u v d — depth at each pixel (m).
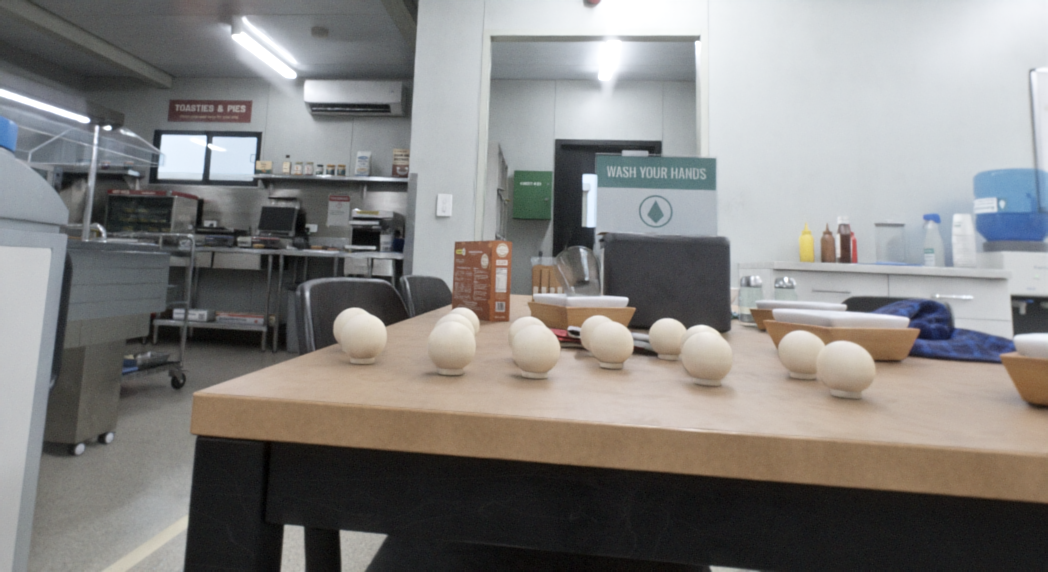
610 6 3.493
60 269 1.355
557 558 0.841
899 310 0.837
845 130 3.266
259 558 0.388
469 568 0.799
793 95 3.318
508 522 0.374
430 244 3.434
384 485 0.385
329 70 6.464
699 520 0.363
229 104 6.809
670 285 1.012
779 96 3.326
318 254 5.757
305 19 5.128
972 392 0.531
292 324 5.767
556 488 0.374
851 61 3.308
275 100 6.759
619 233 1.034
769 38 3.371
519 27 3.537
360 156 6.325
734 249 3.251
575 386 0.478
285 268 6.374
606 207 1.195
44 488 2.233
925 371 0.651
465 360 0.499
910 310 0.839
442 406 0.390
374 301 1.008
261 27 5.345
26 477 1.268
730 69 3.373
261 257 5.846
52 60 6.532
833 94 3.296
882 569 0.349
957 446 0.347
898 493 0.353
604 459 0.364
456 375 0.503
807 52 3.339
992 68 3.224
